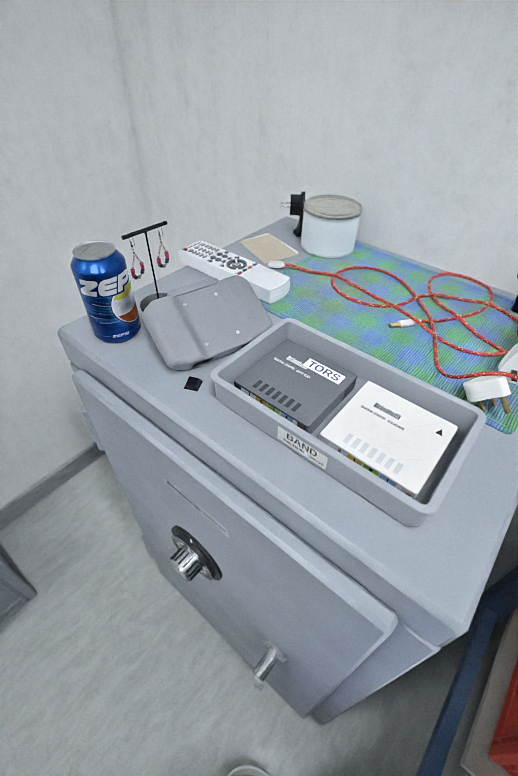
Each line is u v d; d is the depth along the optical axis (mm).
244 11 675
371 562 332
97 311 481
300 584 401
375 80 606
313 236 686
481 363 507
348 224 664
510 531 929
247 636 752
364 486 357
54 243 993
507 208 586
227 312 509
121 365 495
